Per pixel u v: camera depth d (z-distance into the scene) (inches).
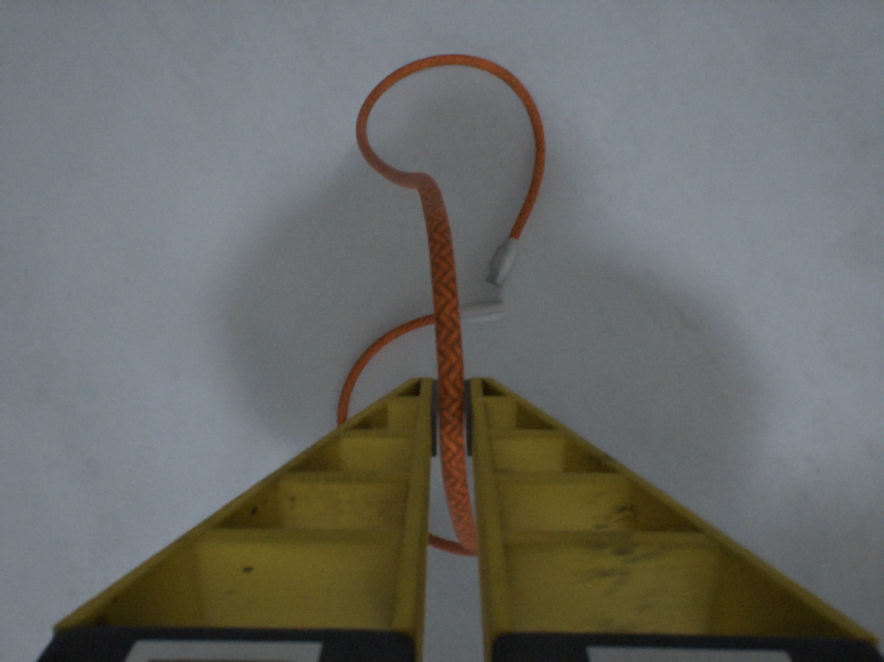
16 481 14.25
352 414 13.13
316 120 13.73
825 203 11.96
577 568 3.05
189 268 13.96
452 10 13.42
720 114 12.39
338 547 3.06
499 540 3.02
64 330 14.34
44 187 14.69
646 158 12.55
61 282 14.44
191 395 13.73
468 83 13.25
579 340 12.50
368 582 3.13
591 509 3.60
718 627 3.07
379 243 13.30
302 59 13.89
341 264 13.40
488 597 2.67
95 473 13.96
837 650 2.35
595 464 3.84
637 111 12.65
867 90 11.99
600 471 3.80
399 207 13.29
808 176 12.05
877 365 11.62
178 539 3.08
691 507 11.95
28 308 14.52
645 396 12.23
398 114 13.44
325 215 13.54
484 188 13.03
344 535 3.09
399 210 13.29
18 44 15.08
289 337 13.47
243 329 13.65
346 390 12.97
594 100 12.80
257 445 13.41
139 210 14.26
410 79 13.46
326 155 13.64
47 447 14.19
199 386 13.72
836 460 11.62
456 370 4.77
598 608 3.12
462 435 4.97
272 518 3.63
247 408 13.51
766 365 11.92
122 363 14.05
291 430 13.31
